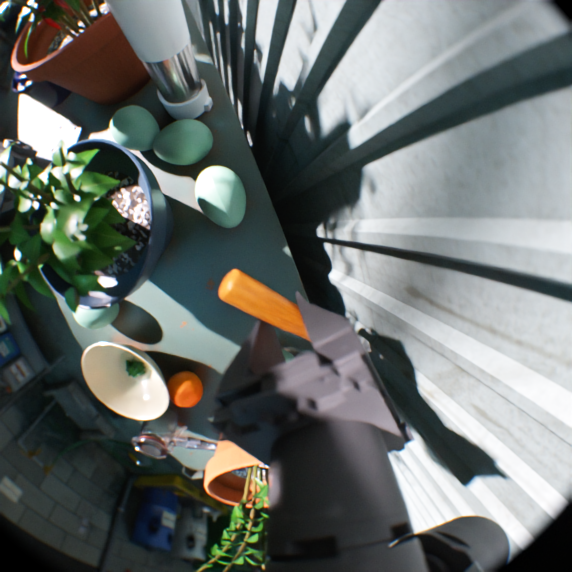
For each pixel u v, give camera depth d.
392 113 0.100
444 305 0.133
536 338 0.055
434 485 0.164
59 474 0.634
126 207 0.181
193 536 0.977
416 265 0.156
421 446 0.205
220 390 0.098
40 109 0.194
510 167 0.054
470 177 0.079
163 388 0.270
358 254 0.259
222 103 0.253
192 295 0.291
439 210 0.112
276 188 0.561
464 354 0.107
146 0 0.060
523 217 0.056
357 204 0.214
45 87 0.149
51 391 0.977
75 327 0.271
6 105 0.632
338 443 0.063
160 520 0.888
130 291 0.158
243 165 0.272
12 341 0.754
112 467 1.168
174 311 0.291
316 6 0.097
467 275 0.104
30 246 0.088
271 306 0.144
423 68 0.069
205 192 0.219
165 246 0.243
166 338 0.295
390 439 0.079
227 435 0.080
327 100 0.171
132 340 0.289
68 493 0.568
